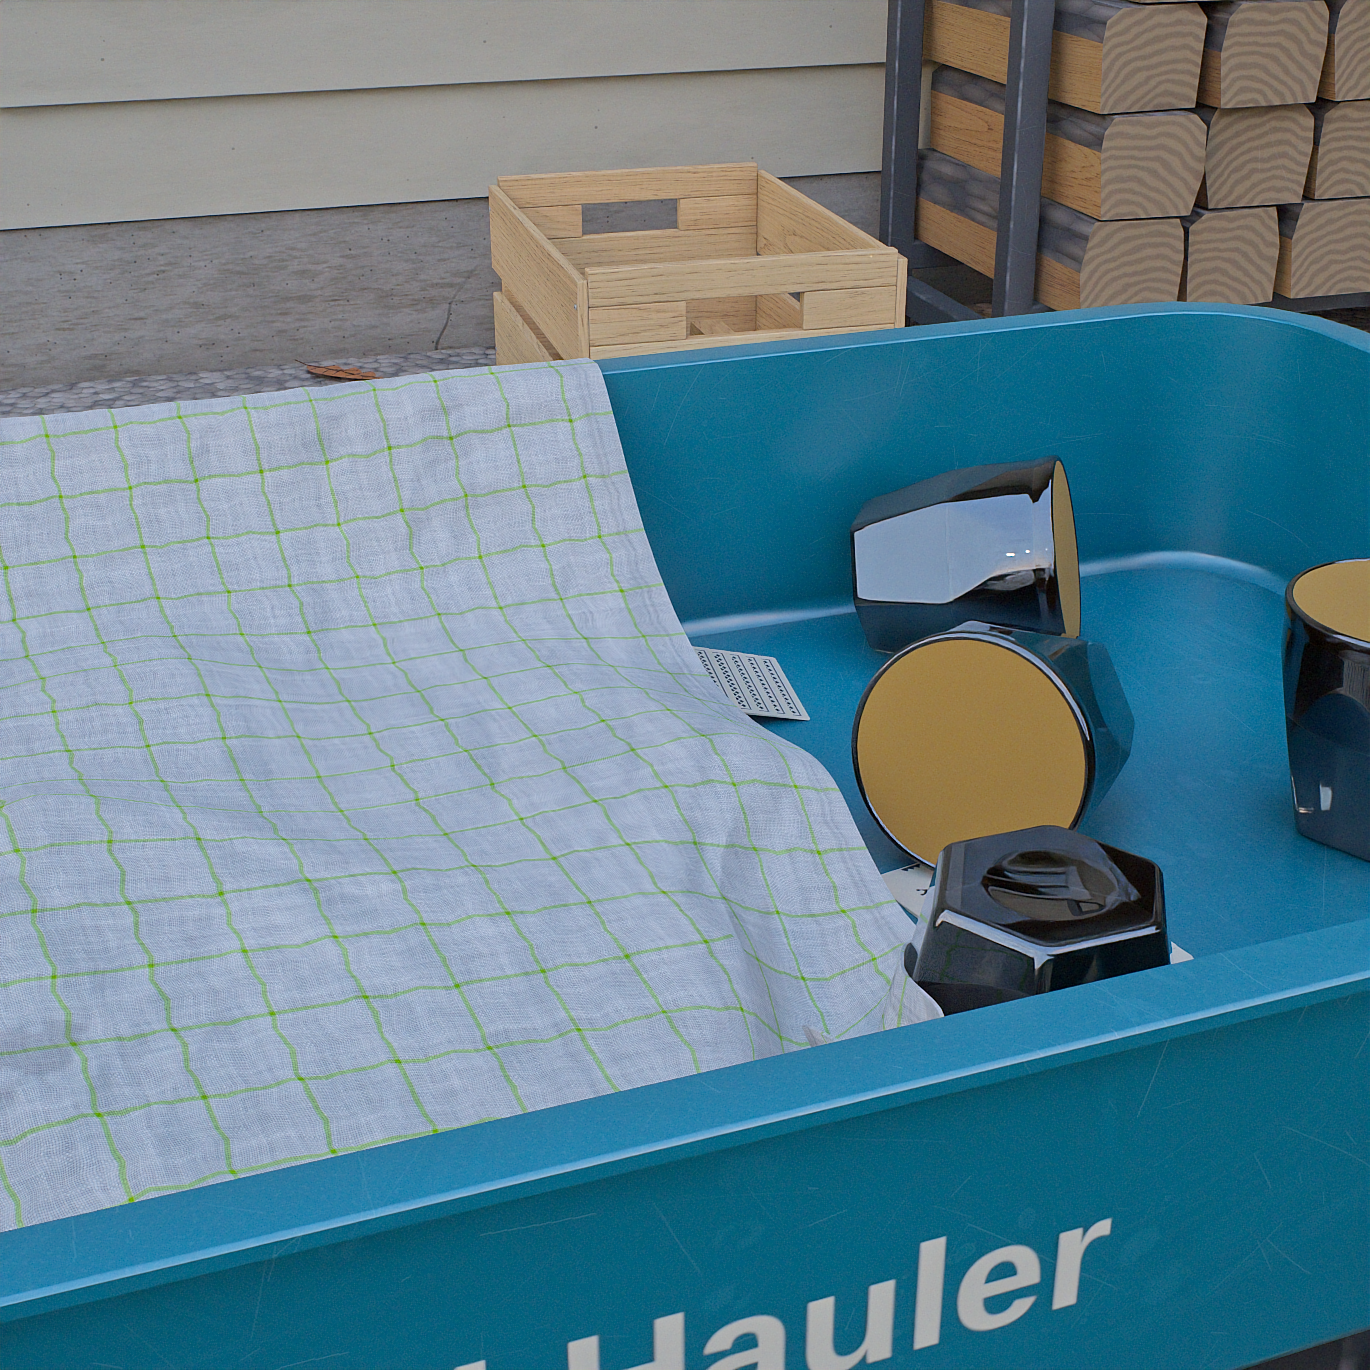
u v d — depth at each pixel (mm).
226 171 1913
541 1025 450
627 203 2049
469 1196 297
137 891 462
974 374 744
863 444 740
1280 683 702
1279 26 1710
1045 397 760
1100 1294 378
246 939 457
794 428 726
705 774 552
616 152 2021
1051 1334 377
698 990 467
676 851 521
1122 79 1691
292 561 639
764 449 726
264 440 651
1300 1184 385
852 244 1700
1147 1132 363
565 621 649
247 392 1922
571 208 1903
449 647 624
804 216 1816
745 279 1572
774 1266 343
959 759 567
